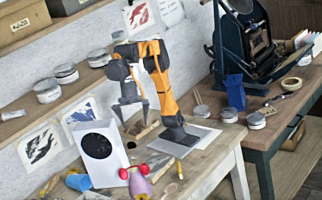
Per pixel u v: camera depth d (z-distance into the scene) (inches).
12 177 67.90
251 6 89.20
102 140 63.74
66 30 72.74
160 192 62.55
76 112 76.31
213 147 69.59
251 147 75.96
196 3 99.41
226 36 87.95
